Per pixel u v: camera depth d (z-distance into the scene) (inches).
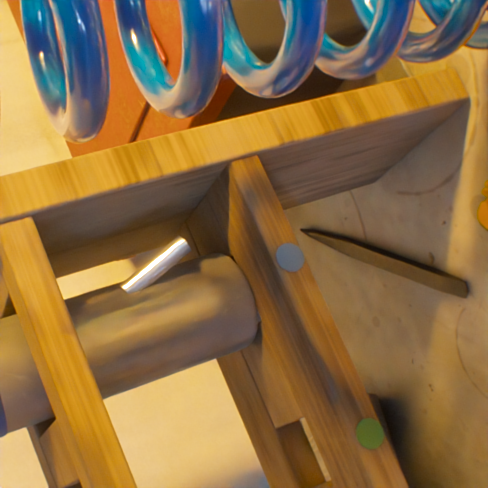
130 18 10.01
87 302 12.64
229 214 13.28
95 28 7.02
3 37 25.63
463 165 15.34
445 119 15.28
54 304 11.27
